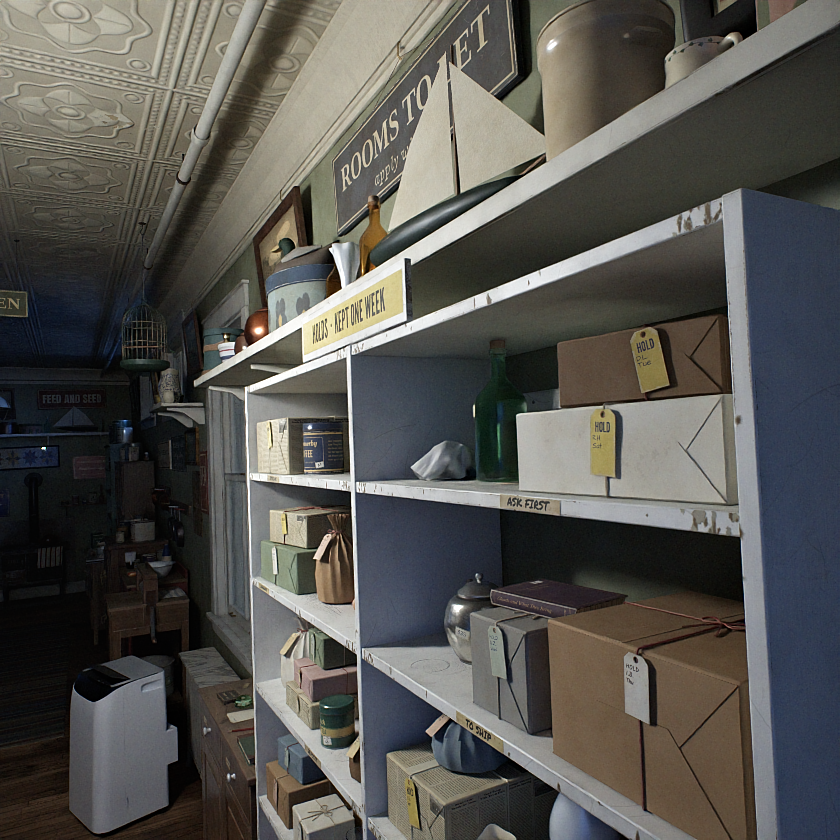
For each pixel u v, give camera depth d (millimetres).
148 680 3391
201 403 4363
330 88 2145
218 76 1995
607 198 865
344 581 1576
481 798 1068
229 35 1974
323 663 1687
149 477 6850
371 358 1275
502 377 1409
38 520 8869
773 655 513
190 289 4649
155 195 3169
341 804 1713
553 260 1154
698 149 727
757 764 520
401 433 1297
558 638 773
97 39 1969
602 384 744
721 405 588
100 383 9403
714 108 637
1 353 7649
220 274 3878
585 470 734
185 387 5096
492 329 1027
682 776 619
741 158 755
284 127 2466
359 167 1995
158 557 5485
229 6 1846
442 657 1161
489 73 1387
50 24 1893
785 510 529
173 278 4675
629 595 1099
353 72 2014
